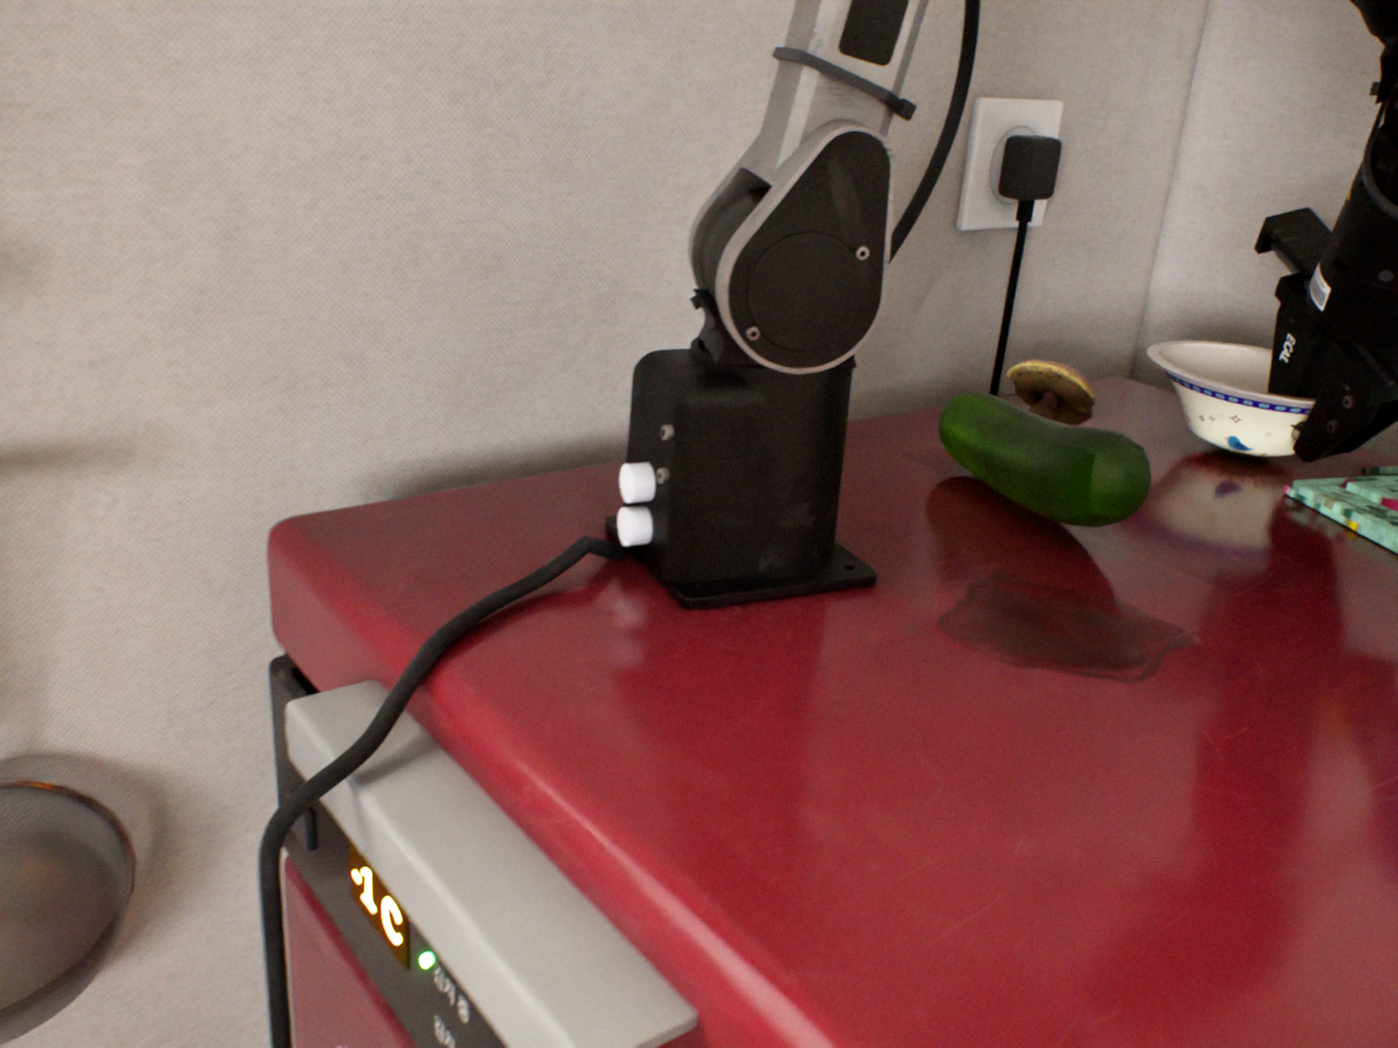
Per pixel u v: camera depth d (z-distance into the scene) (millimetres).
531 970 325
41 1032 626
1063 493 552
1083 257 920
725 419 476
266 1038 713
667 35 645
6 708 560
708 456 479
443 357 631
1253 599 532
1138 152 916
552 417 684
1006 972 306
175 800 626
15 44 475
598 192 652
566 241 651
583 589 495
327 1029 596
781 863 340
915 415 759
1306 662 479
